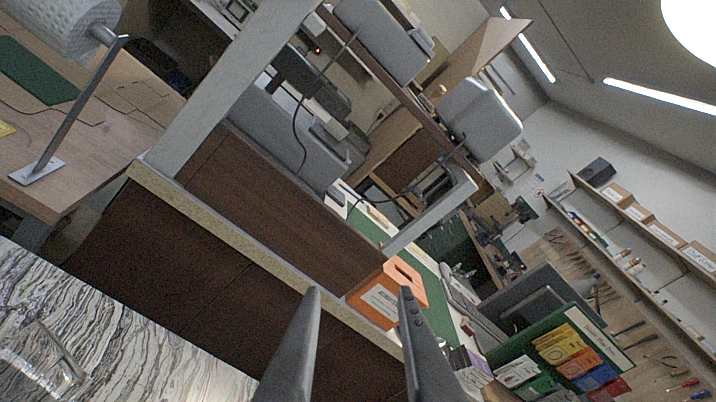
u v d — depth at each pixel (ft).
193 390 1.755
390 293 2.709
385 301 2.747
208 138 2.107
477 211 14.525
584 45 10.761
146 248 2.545
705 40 3.096
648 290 8.939
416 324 0.451
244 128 2.705
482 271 13.356
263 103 2.620
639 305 9.323
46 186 2.139
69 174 2.307
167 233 2.489
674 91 8.576
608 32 9.136
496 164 16.794
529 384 3.576
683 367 7.769
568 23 10.563
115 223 2.441
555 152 15.432
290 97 2.990
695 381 7.490
